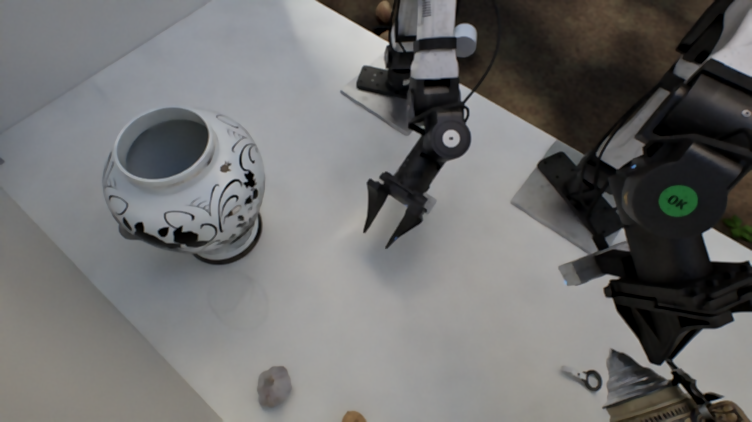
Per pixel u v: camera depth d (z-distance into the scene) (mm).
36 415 269
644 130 358
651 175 296
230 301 715
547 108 1981
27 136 870
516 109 1973
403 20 725
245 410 636
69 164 839
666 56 2169
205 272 738
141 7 952
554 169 836
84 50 908
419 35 593
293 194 818
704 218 287
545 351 687
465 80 2055
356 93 933
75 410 313
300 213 799
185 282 729
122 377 450
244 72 970
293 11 1076
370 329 698
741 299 326
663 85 546
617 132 666
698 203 287
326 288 730
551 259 765
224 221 556
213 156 540
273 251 760
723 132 326
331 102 933
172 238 541
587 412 646
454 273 748
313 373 663
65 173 829
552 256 768
